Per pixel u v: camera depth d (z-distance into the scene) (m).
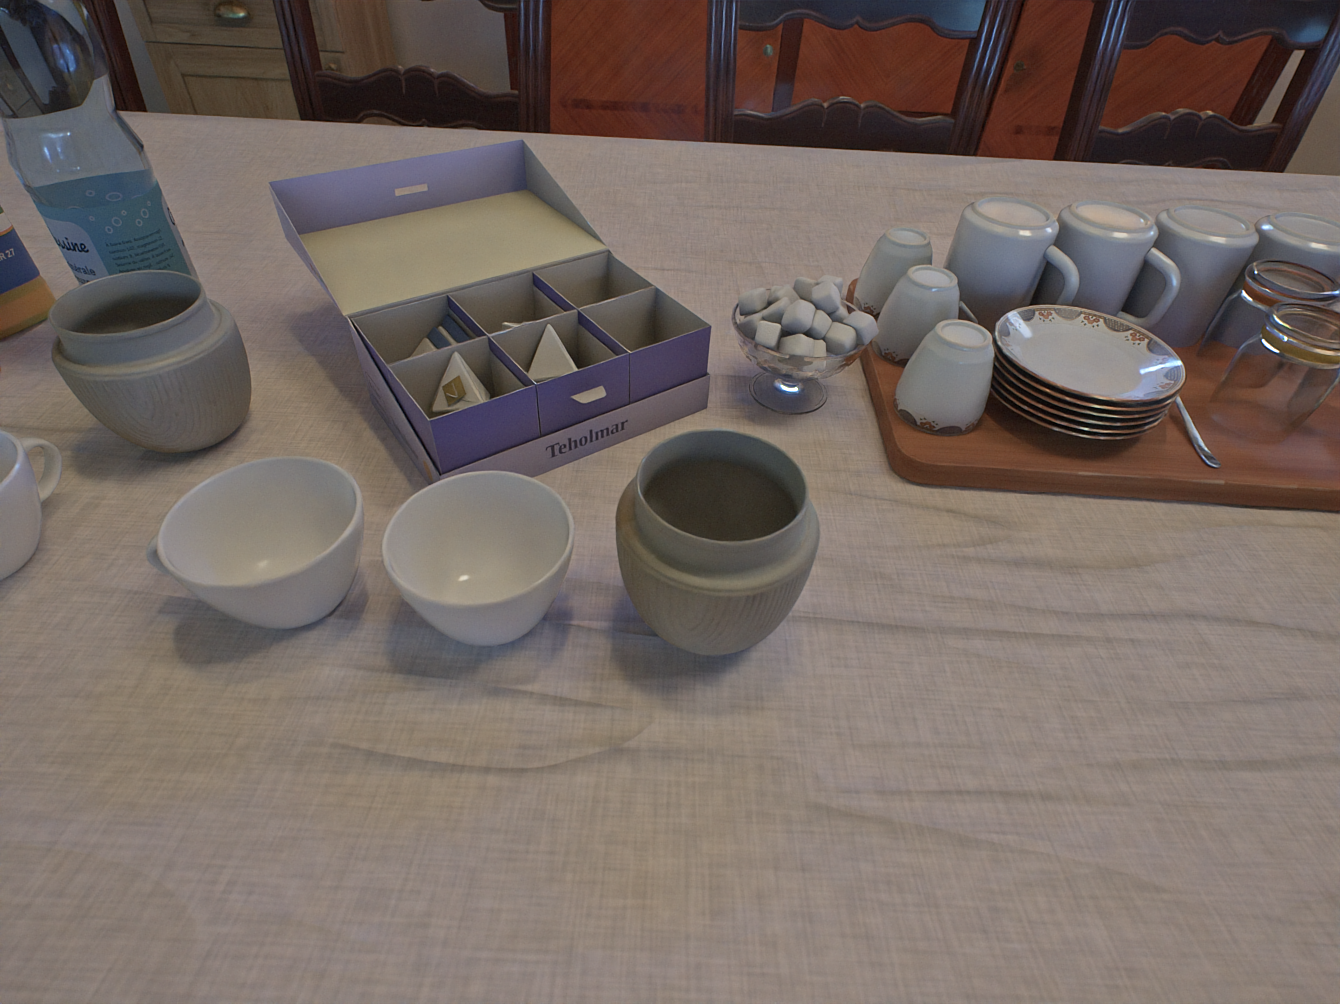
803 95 1.930
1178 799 0.339
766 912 0.289
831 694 0.376
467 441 0.440
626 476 0.493
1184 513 0.489
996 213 0.569
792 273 0.725
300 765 0.334
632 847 0.309
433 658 0.382
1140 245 0.552
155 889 0.286
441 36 2.250
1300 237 0.555
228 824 0.310
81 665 0.370
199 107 2.036
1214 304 0.585
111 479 0.471
